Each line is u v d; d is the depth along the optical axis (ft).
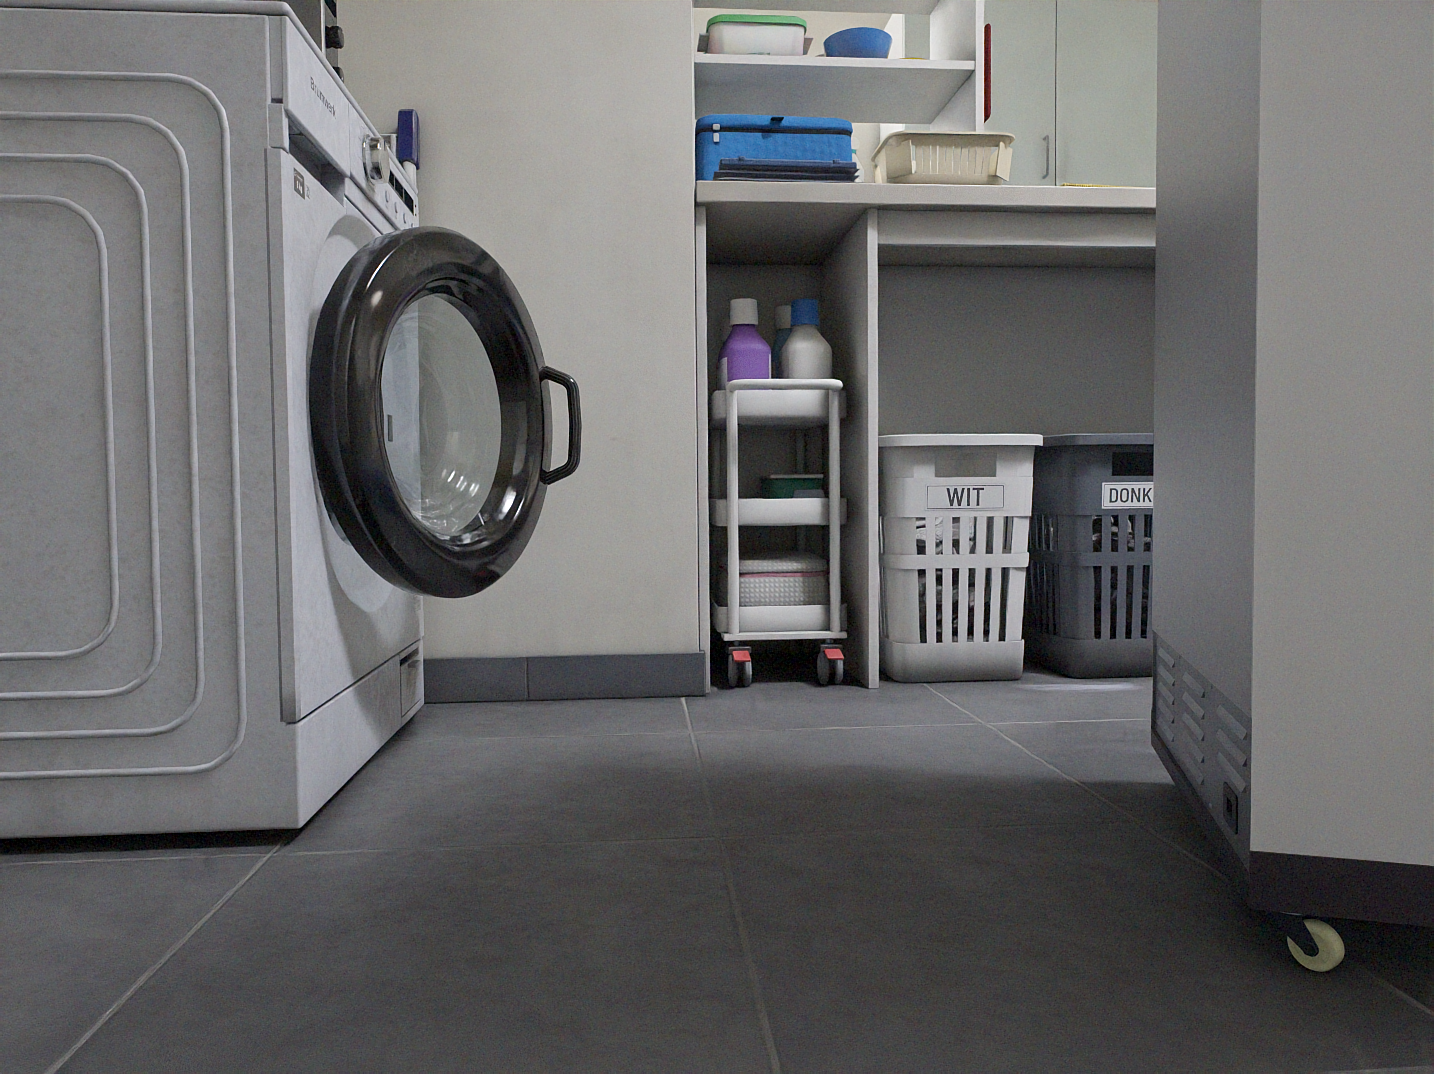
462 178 5.457
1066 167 11.852
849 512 6.286
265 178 3.198
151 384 3.192
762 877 2.978
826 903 2.785
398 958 2.478
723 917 2.700
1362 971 2.363
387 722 4.459
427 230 3.883
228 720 3.258
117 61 3.147
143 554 3.215
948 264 7.154
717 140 6.593
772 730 4.825
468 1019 2.186
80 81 3.141
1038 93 11.788
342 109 3.787
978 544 5.926
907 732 4.758
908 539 5.899
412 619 4.962
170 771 3.242
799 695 5.653
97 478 3.194
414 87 5.417
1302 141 2.268
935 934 2.583
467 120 5.446
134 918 2.730
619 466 5.590
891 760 4.264
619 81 5.504
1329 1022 2.139
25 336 3.158
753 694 5.694
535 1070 1.990
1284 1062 1.992
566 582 5.593
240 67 3.178
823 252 6.761
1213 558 2.765
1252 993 2.265
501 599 5.567
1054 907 2.743
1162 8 3.662
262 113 3.189
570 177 5.504
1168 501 3.507
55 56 3.132
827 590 6.182
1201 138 2.944
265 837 3.373
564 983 2.343
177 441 3.209
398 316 3.739
